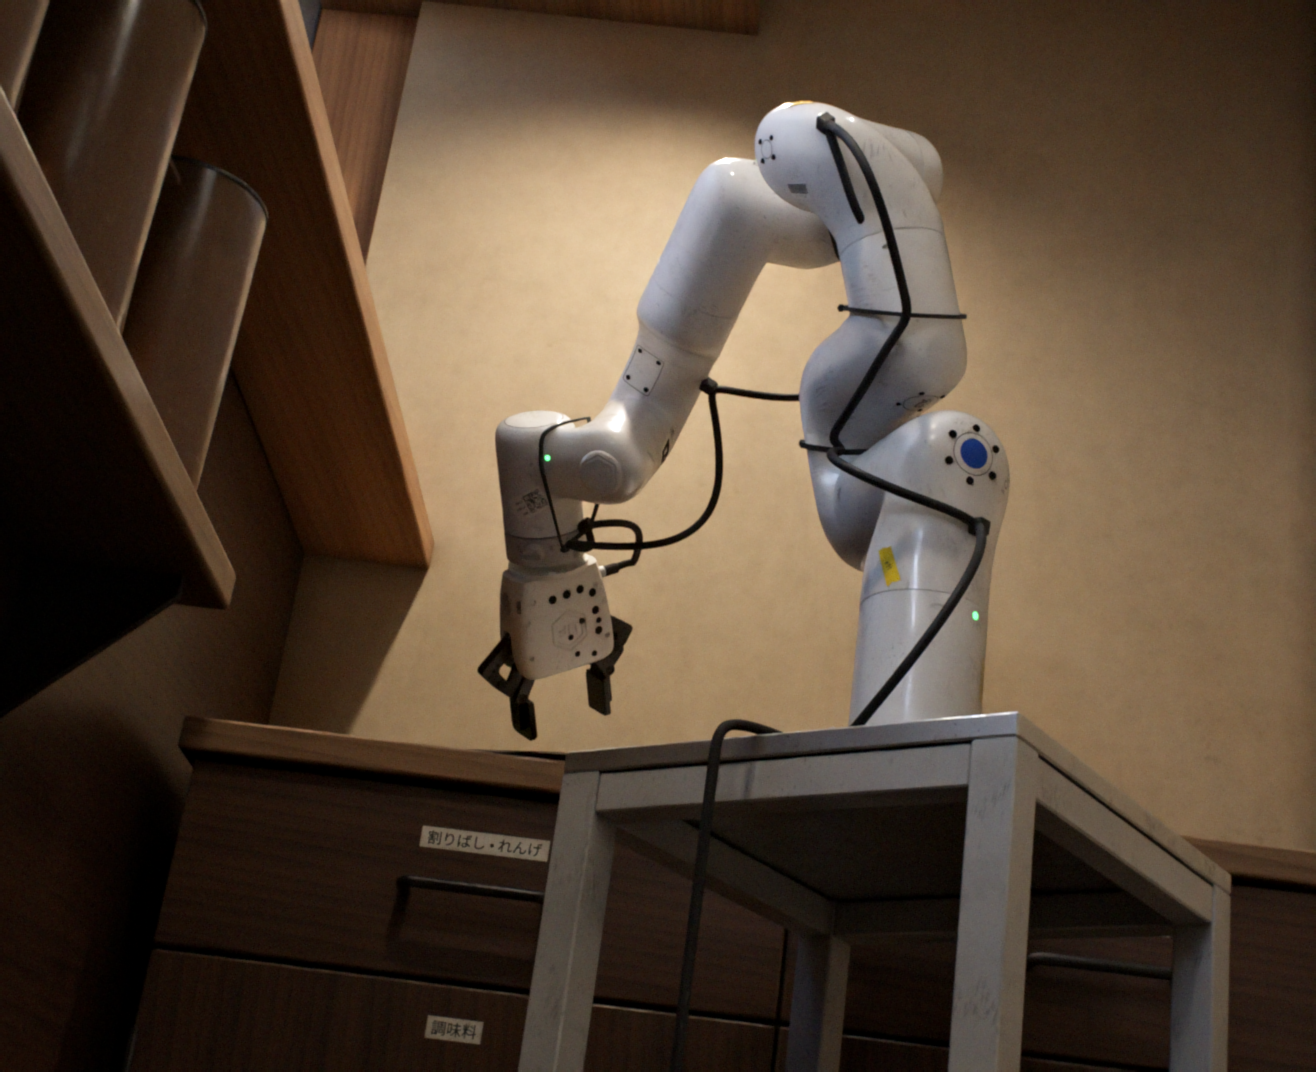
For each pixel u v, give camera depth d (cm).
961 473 158.7
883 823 150.7
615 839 152.0
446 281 251.8
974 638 155.6
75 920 170.1
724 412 245.0
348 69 268.2
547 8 266.5
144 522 137.5
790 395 196.4
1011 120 261.4
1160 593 236.2
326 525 228.9
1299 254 253.9
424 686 231.4
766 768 139.8
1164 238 254.7
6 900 153.5
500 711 230.3
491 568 237.0
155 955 177.3
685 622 234.6
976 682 154.8
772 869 164.6
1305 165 259.0
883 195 166.5
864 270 166.1
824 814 150.4
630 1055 174.2
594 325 249.5
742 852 162.1
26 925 158.5
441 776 182.5
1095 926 158.2
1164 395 246.2
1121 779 227.6
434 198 256.5
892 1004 176.0
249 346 192.9
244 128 160.3
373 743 183.6
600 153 259.2
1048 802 133.0
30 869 157.9
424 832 181.6
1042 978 176.9
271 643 226.7
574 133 260.3
